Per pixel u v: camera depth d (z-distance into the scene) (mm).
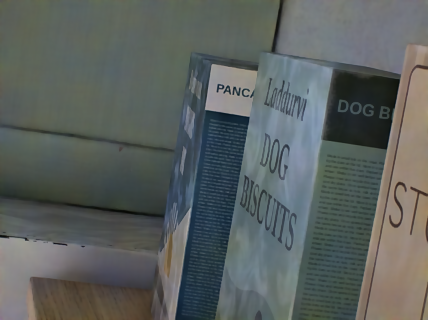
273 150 554
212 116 688
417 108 374
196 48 1124
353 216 486
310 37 1028
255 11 1130
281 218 521
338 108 477
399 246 374
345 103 477
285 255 506
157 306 808
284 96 547
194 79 778
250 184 592
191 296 705
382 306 381
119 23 1104
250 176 595
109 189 1116
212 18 1122
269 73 585
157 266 846
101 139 1118
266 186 557
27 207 1071
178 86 1126
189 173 721
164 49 1117
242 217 599
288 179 518
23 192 1099
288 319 489
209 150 691
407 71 384
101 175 1113
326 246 486
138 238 1016
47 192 1104
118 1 1100
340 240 487
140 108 1121
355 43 904
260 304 537
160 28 1113
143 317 833
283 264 507
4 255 937
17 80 1092
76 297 857
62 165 1103
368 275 394
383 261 384
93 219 1068
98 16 1099
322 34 994
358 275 491
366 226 488
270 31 1136
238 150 693
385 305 378
